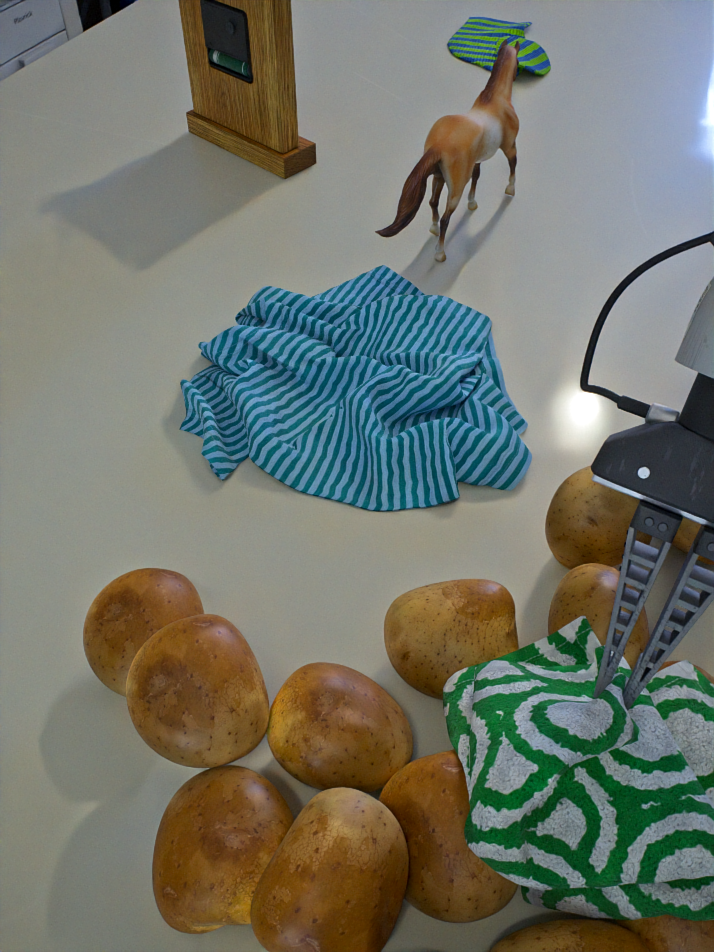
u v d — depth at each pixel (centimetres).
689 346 40.3
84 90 116.8
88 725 54.5
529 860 41.7
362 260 88.6
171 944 45.9
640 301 83.4
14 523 65.7
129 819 50.5
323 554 63.4
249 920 43.5
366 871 40.1
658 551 45.1
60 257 89.7
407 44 125.7
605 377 76.1
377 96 114.2
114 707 55.3
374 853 40.7
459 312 79.8
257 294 80.8
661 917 41.7
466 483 67.9
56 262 89.1
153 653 47.9
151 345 79.8
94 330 81.4
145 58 123.6
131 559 63.3
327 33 128.9
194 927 43.7
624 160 102.0
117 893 47.7
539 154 103.2
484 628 52.4
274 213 94.9
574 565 59.2
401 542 64.1
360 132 107.4
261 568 62.6
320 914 38.9
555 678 48.2
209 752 46.7
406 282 85.3
